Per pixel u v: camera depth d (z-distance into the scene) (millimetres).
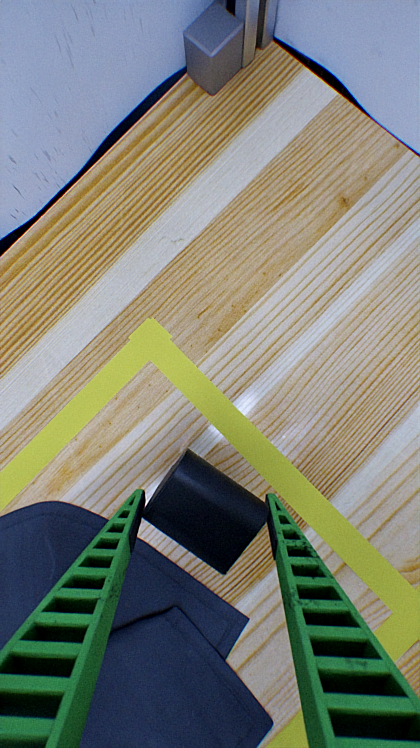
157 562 261
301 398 265
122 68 264
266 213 281
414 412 257
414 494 252
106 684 239
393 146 278
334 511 255
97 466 272
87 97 259
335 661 106
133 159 295
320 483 258
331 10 252
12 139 237
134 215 290
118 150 297
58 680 101
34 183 274
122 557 148
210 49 259
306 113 286
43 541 268
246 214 282
